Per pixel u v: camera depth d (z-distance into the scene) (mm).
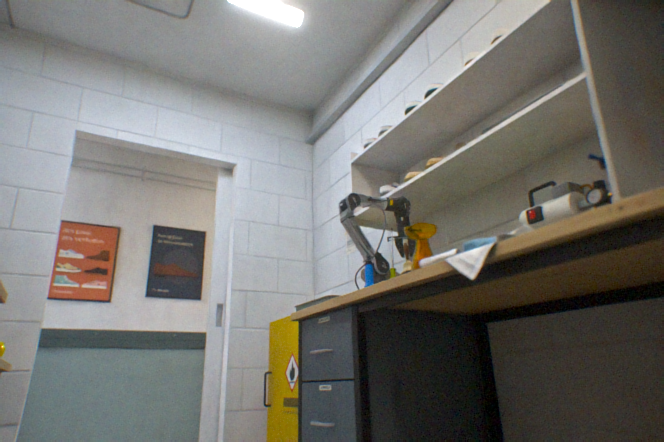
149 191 4118
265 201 3310
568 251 928
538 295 1490
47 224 2635
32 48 2889
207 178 4407
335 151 3275
